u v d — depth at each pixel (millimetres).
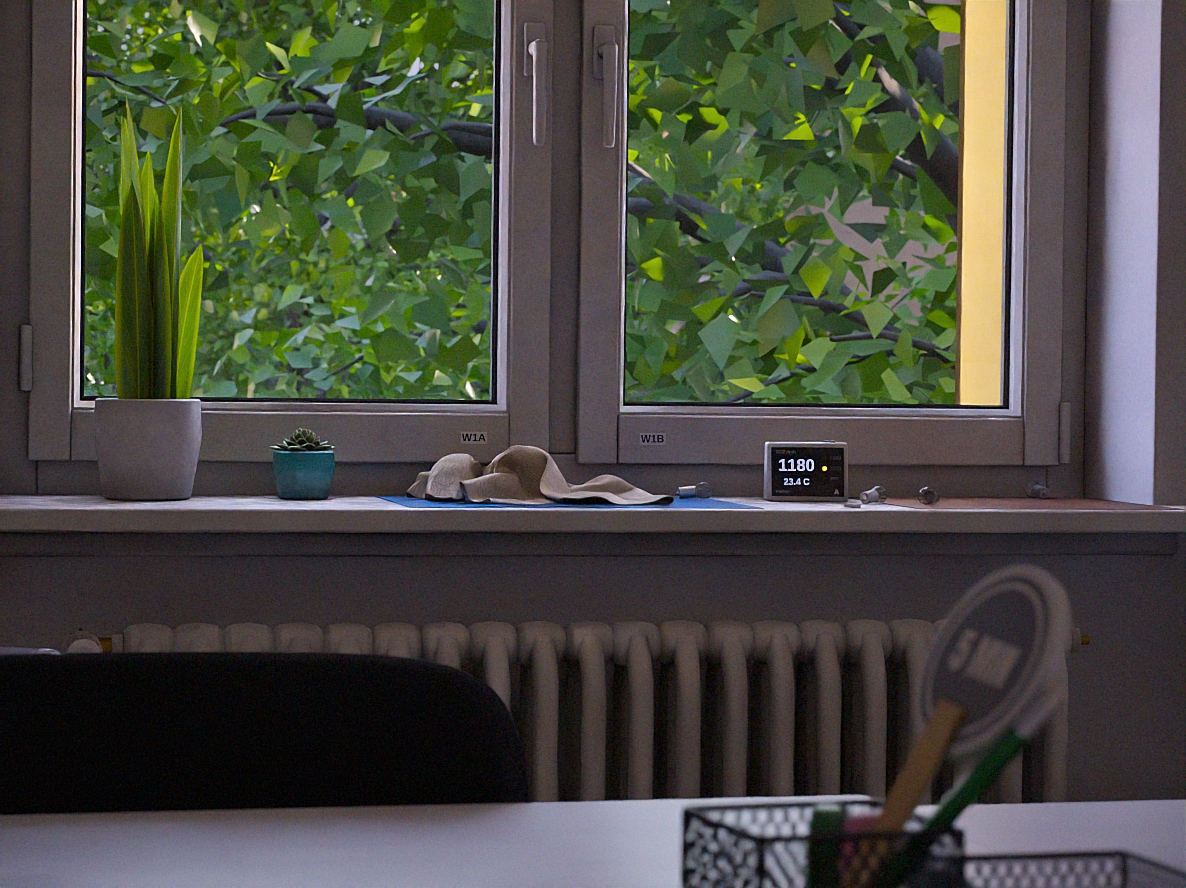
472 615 3863
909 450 4208
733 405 4186
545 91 4031
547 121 4088
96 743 1864
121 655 1889
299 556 3815
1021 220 4242
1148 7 4078
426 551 3827
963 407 4256
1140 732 4059
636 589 3908
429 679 1897
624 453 4123
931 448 4215
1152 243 4059
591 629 3788
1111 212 4201
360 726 1886
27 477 3978
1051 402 4250
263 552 3784
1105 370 4219
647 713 3766
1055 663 978
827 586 3961
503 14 4090
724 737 3800
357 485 4069
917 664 3850
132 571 3772
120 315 3819
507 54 4084
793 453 4029
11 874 1579
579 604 3892
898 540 3957
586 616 3895
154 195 3836
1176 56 4043
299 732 1885
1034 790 3931
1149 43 4074
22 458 3976
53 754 1856
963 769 3856
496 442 4085
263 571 3806
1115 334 4184
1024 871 1062
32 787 1847
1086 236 4278
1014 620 1002
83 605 3760
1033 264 4239
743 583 3937
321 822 1772
